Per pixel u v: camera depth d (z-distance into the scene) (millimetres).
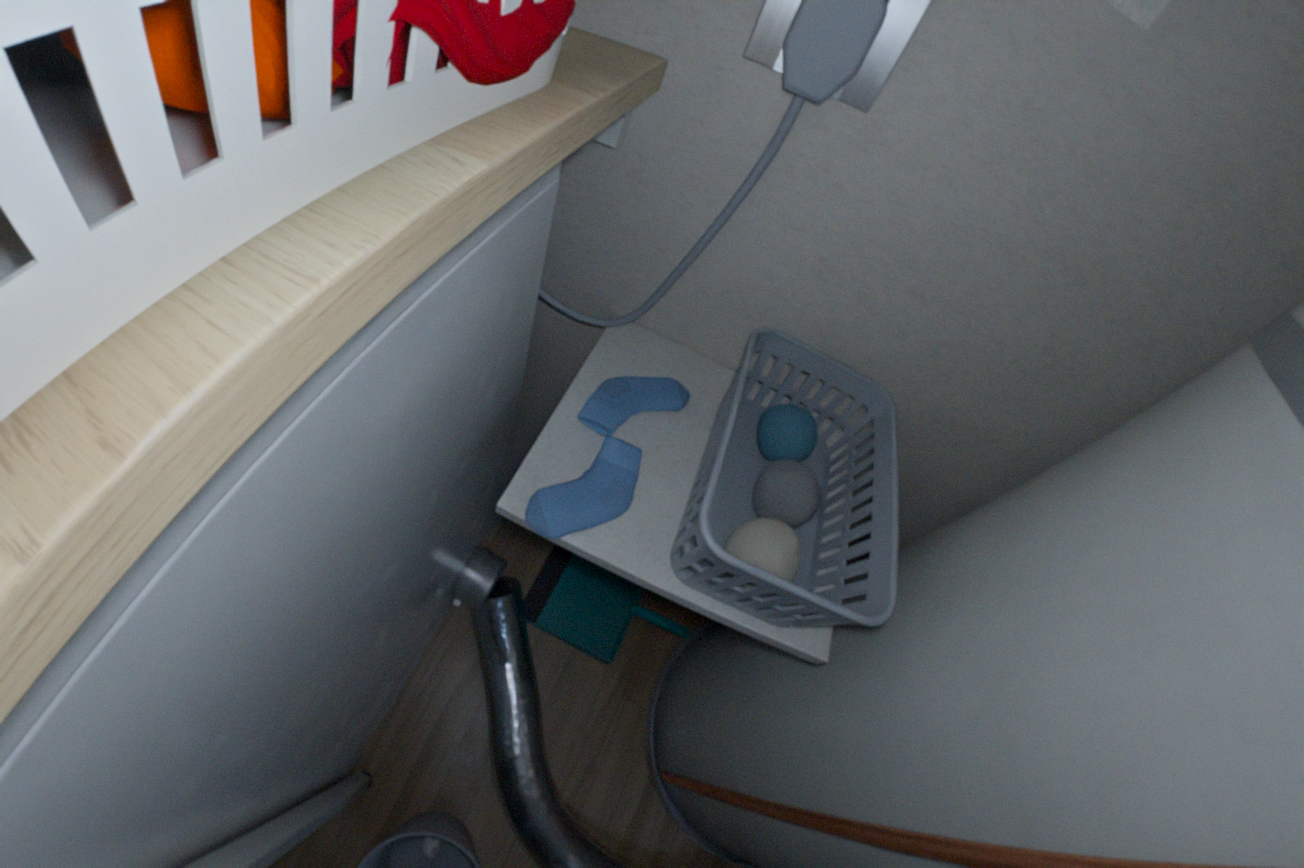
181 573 155
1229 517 153
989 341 403
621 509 426
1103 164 260
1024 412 432
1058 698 208
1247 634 127
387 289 160
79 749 122
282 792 363
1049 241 317
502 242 324
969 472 521
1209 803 117
